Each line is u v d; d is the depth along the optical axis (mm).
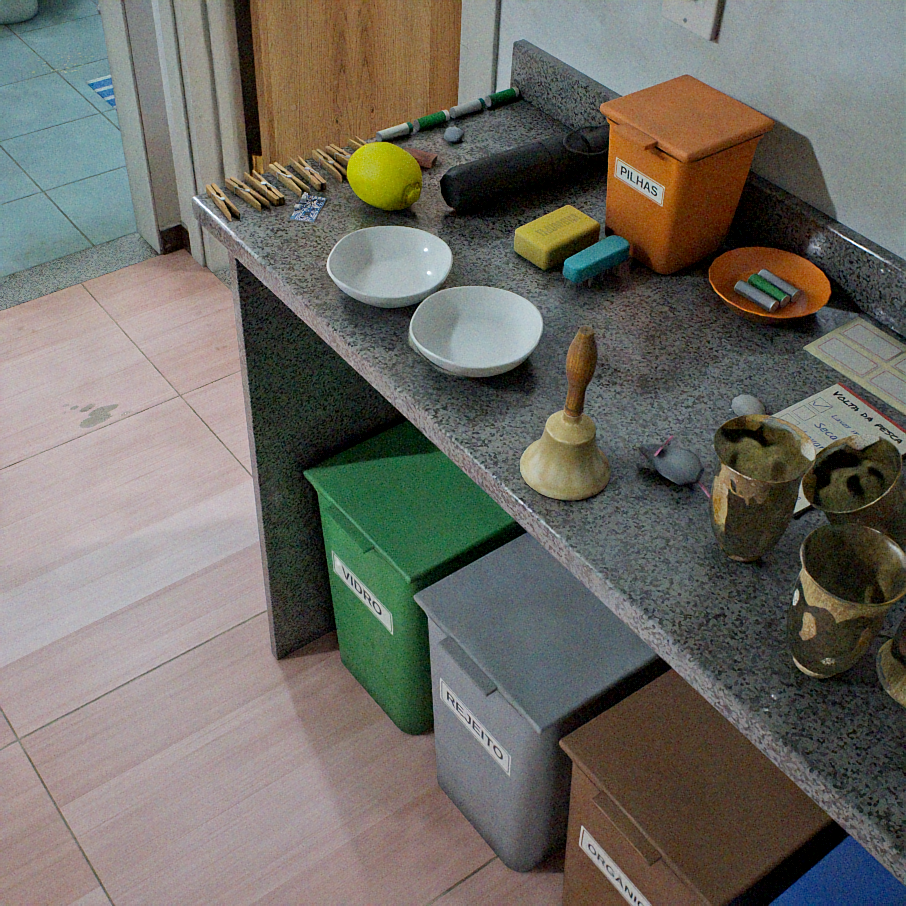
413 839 1809
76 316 2706
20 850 1775
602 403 1169
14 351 2609
